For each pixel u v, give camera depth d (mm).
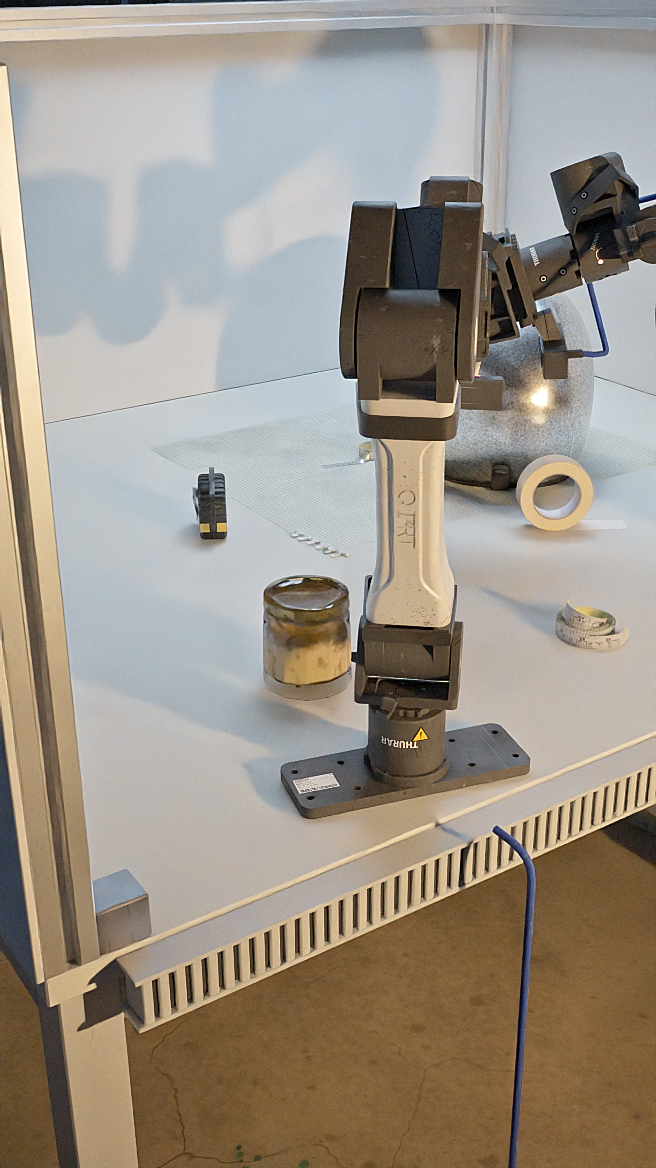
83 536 1564
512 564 1478
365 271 898
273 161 2012
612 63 1965
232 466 1778
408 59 2080
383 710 1048
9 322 704
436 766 1067
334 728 1162
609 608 1374
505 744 1116
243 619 1359
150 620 1359
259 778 1092
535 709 1189
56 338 1919
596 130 2023
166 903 947
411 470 944
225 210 1997
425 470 944
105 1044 937
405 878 991
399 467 944
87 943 882
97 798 1068
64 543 1545
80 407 1978
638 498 1657
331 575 1456
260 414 1986
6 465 741
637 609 1371
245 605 1389
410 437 926
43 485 748
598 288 2100
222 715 1185
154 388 2036
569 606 1313
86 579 1453
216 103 1929
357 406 944
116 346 1976
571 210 1363
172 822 1037
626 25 1874
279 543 1539
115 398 2005
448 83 2136
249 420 1960
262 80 1956
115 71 1830
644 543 1528
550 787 1081
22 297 703
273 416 1976
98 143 1853
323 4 1923
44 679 799
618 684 1228
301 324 2142
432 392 920
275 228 2054
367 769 1083
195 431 1916
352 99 2050
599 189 1340
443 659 1032
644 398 2040
